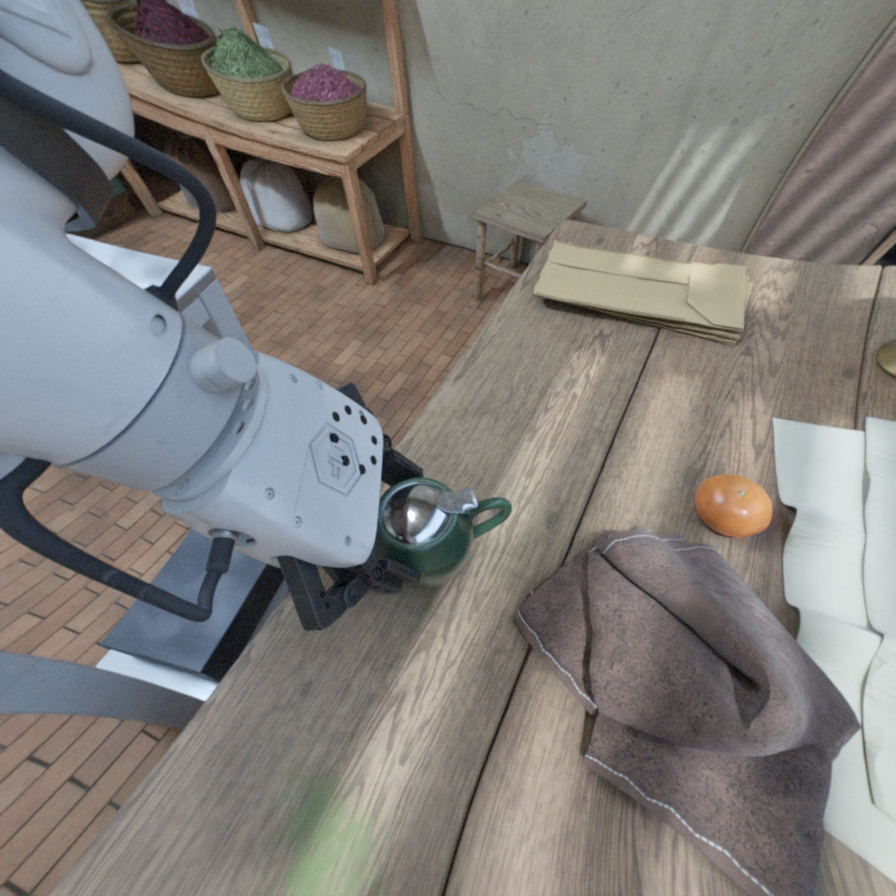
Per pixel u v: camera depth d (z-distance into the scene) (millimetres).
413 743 319
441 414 492
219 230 2425
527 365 531
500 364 534
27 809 1084
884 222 1447
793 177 1436
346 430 281
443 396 507
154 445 187
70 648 1235
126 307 176
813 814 290
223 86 1789
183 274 214
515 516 417
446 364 1800
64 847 1047
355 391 338
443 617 367
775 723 265
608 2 1489
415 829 296
